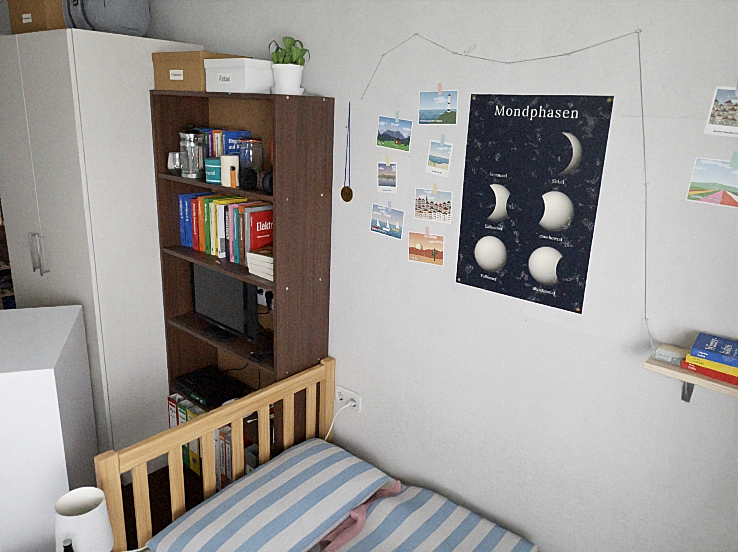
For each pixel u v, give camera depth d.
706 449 1.432
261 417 2.036
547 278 1.623
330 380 2.277
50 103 2.236
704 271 1.359
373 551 1.659
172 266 2.538
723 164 1.291
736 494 1.406
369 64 1.899
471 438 1.918
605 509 1.645
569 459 1.691
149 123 2.339
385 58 1.852
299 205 1.994
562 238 1.571
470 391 1.883
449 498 2.035
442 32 1.697
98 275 2.314
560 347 1.641
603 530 1.662
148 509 1.743
